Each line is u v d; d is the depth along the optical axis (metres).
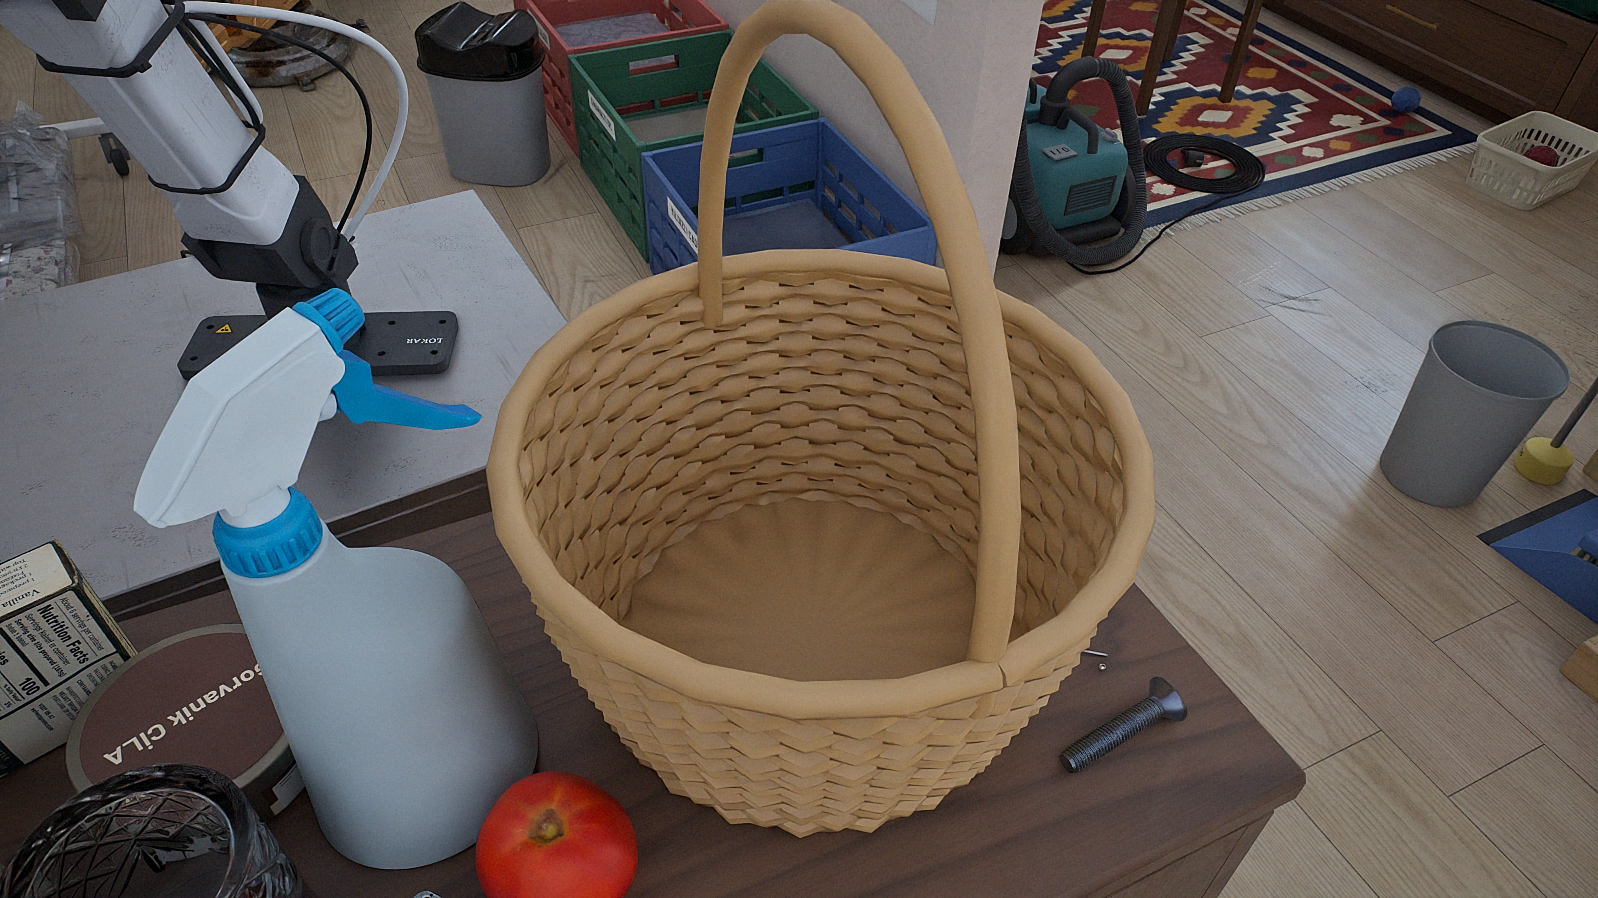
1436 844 1.369
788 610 0.565
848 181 2.268
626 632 0.373
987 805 0.495
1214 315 2.198
